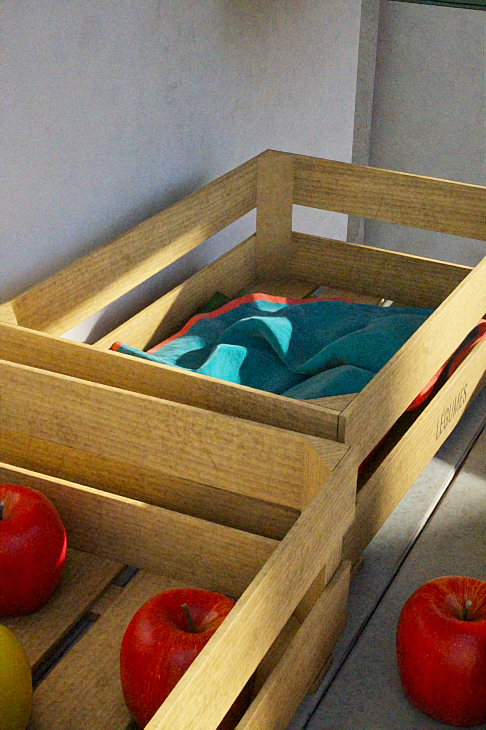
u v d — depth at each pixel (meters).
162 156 1.093
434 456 0.934
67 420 0.752
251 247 1.167
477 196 1.076
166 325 1.048
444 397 0.898
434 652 0.653
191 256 1.193
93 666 0.697
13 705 0.612
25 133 0.892
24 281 0.933
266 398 0.726
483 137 2.476
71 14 0.913
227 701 0.554
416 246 2.641
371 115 2.529
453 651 0.648
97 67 0.962
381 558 0.816
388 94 2.526
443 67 2.452
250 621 0.560
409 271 1.138
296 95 1.349
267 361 0.988
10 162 0.883
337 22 1.414
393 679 0.711
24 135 0.891
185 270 1.187
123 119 1.016
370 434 0.754
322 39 1.383
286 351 0.979
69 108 0.938
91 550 0.790
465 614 0.672
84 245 1.003
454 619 0.659
